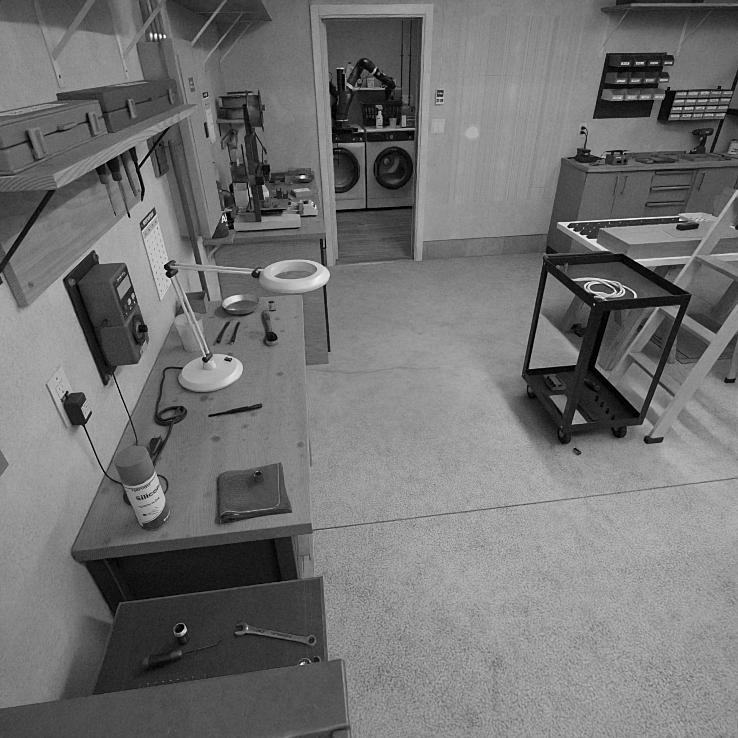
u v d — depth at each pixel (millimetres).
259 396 1421
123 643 885
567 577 1891
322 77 3869
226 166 3489
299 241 2760
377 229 5724
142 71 1732
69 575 976
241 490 1102
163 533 1015
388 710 1516
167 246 1858
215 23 3546
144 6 1679
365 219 6083
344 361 3259
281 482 1122
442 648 1673
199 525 1031
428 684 1577
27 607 834
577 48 4000
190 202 1993
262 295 2909
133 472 929
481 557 1974
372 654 1660
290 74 3828
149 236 1644
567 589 1849
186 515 1054
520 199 4639
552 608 1787
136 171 1451
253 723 283
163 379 1493
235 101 3192
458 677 1593
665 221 3198
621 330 3028
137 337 1217
